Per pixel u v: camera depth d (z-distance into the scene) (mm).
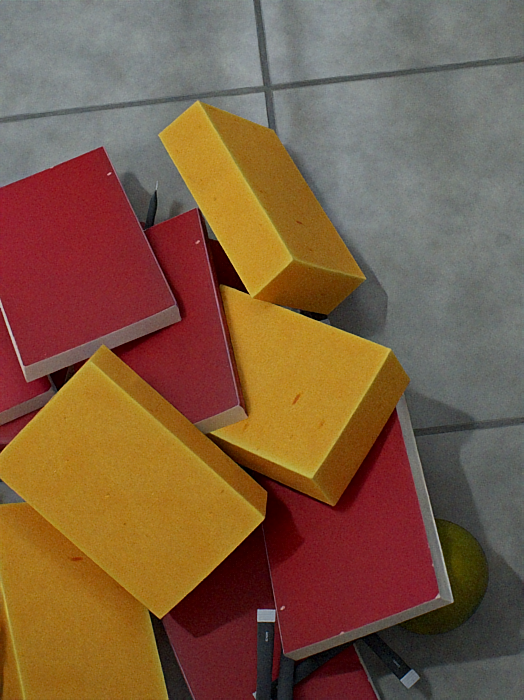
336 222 1161
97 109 1221
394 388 1004
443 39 1229
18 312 1061
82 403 955
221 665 999
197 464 955
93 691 950
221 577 1027
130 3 1266
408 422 1016
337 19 1244
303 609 968
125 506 965
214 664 999
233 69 1229
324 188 1175
